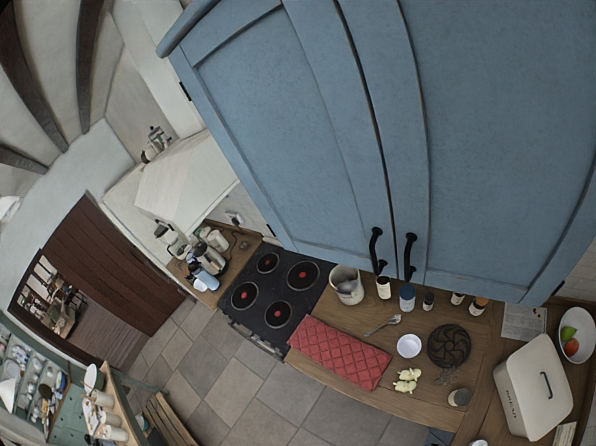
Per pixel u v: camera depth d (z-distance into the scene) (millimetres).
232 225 1762
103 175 1851
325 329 938
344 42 185
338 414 1294
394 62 178
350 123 266
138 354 2317
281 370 1714
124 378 1372
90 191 1746
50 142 914
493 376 508
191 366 1988
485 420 408
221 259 1474
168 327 2519
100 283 1864
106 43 553
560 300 489
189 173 500
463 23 112
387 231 384
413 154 250
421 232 339
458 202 268
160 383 1897
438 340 706
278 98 299
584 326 336
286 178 438
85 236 1664
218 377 1819
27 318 1031
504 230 245
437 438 662
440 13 117
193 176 510
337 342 876
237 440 1292
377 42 169
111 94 1221
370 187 331
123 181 1447
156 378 1960
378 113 235
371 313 930
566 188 141
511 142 166
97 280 1832
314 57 216
